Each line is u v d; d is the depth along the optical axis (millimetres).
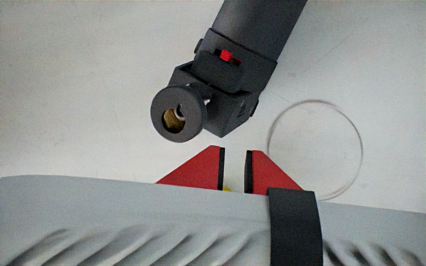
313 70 477
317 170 479
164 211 99
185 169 272
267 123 485
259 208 102
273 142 485
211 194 104
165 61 500
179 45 497
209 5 491
